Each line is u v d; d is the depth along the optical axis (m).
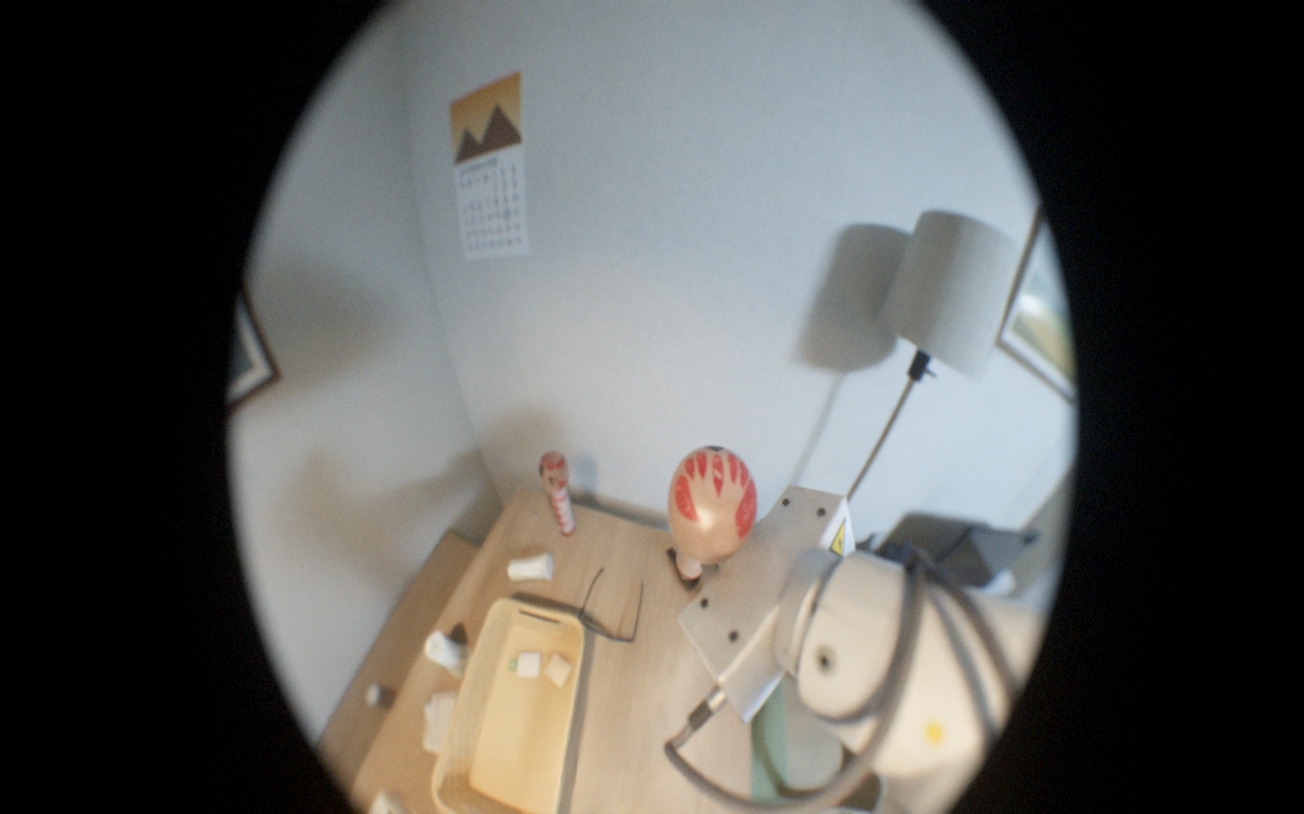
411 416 0.705
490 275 0.656
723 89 0.350
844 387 0.591
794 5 0.227
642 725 0.361
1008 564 0.469
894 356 0.508
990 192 0.232
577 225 0.550
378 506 0.579
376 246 0.462
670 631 0.499
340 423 0.439
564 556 0.608
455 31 0.300
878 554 0.883
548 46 0.339
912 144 0.279
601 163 0.470
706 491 0.162
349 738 0.267
